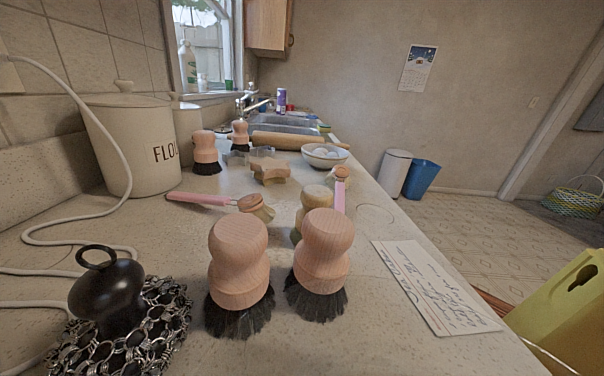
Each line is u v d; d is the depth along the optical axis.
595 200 2.158
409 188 2.317
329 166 0.528
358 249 0.282
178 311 0.159
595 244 1.846
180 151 0.471
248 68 1.631
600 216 2.371
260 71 2.074
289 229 0.308
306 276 0.180
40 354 0.147
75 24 0.332
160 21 0.547
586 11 1.798
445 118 2.227
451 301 0.219
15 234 0.256
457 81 2.066
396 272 0.248
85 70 0.354
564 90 2.053
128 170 0.296
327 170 0.555
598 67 1.888
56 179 0.312
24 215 0.277
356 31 1.906
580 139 2.288
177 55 0.620
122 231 0.276
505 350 0.180
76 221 0.287
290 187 0.441
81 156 0.347
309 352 0.166
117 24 0.409
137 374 0.130
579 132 2.255
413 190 2.291
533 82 2.052
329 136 0.966
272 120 1.498
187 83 0.732
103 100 0.285
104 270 0.127
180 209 0.333
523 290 1.314
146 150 0.327
